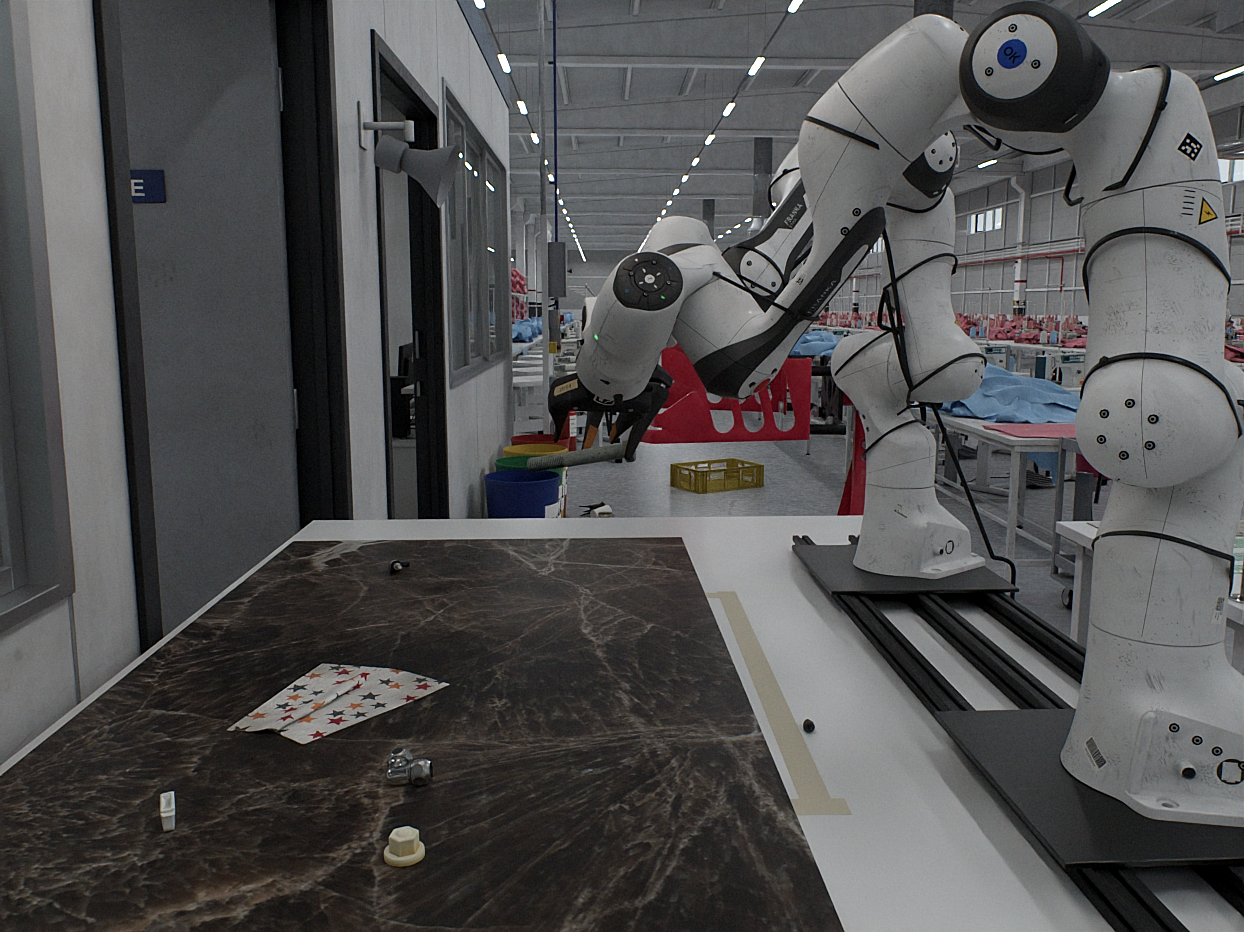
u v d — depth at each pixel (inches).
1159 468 30.82
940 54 35.80
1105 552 35.00
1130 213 32.80
